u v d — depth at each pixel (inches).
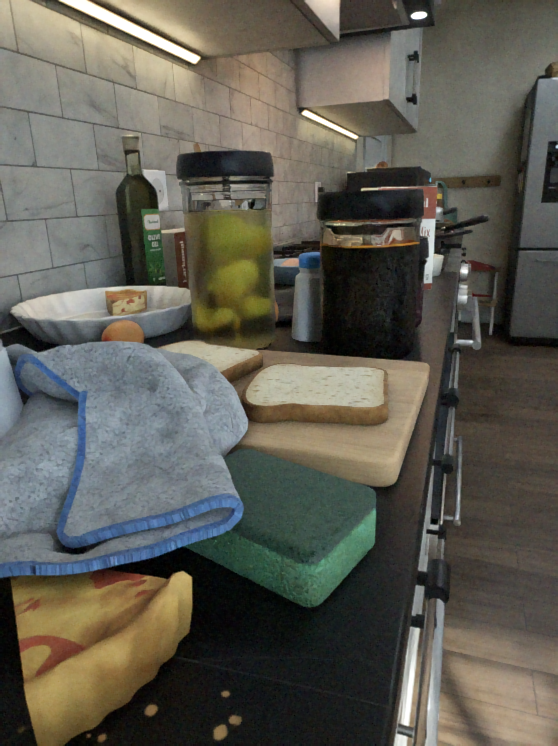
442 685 48.88
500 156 166.85
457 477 69.85
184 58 47.10
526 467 86.88
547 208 141.13
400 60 84.44
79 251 36.50
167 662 8.46
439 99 167.44
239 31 42.09
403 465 14.37
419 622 22.99
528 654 51.86
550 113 134.52
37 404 14.28
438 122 169.49
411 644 33.92
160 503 10.04
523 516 73.84
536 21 153.59
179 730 7.36
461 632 54.70
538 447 93.51
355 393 16.06
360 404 15.20
